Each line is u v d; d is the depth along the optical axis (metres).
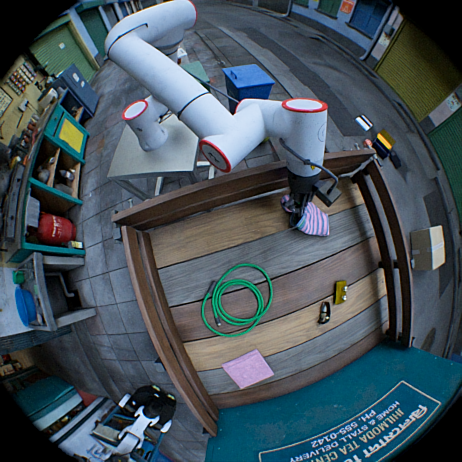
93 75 1.900
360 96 1.641
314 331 0.473
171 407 0.907
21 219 0.532
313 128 0.222
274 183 0.471
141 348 1.162
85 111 1.421
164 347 0.333
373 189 1.381
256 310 0.488
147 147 0.651
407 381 0.175
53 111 0.735
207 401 0.368
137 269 0.361
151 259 0.453
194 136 0.684
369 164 0.416
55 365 1.002
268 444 0.205
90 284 1.245
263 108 0.262
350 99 1.606
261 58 1.723
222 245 0.518
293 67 1.692
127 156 0.676
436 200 1.385
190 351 0.465
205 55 1.758
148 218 0.428
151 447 0.762
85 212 1.355
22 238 0.540
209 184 0.372
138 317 1.210
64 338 1.118
